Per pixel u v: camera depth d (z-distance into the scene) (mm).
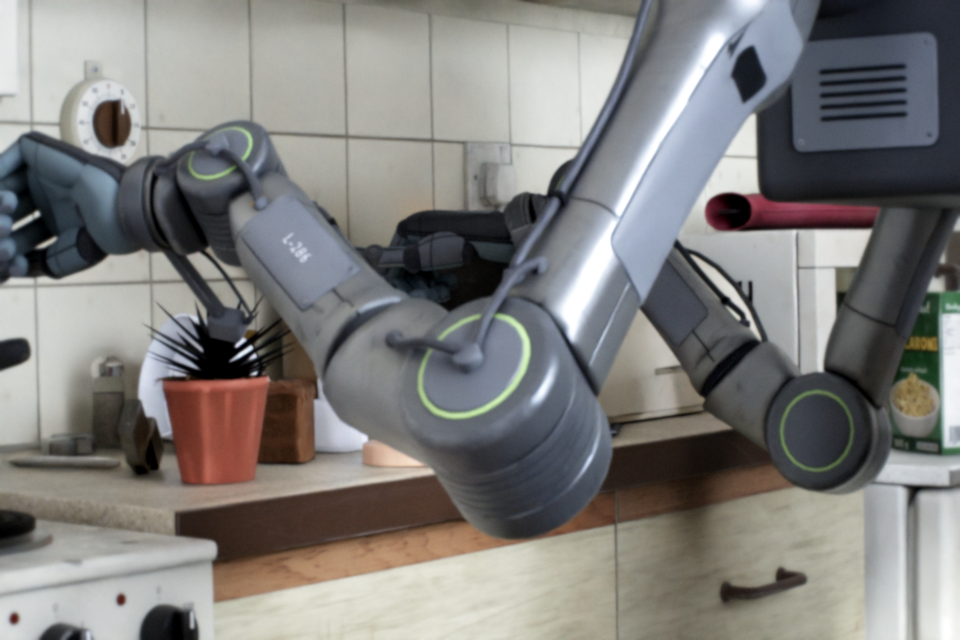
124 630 1289
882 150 1372
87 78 1991
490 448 1069
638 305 1171
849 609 2222
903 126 1362
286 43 2217
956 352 2350
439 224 1942
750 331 1827
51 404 1961
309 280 1235
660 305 1847
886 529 2280
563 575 1806
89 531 1405
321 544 1559
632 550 1891
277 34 2206
